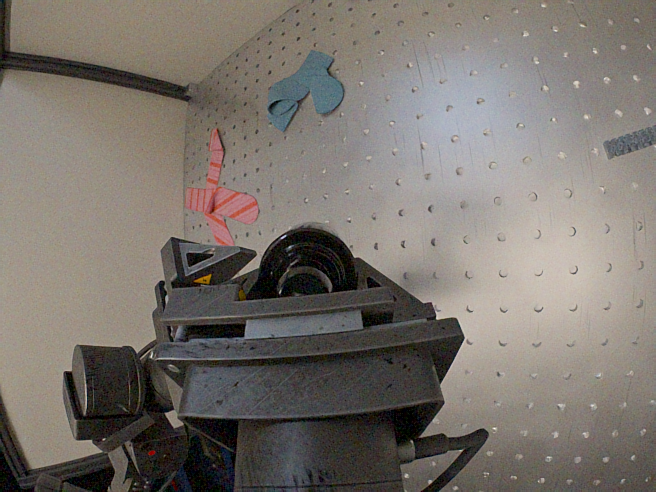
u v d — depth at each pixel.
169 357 0.084
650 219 0.227
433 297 0.428
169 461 0.209
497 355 0.365
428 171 0.427
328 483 0.059
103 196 0.714
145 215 0.827
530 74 0.315
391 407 0.072
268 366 0.085
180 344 0.088
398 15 0.434
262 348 0.086
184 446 0.219
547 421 0.307
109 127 0.718
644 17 0.173
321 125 0.554
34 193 0.536
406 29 0.428
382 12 0.454
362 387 0.077
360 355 0.085
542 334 0.325
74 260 0.634
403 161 0.452
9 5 0.244
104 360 0.162
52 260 0.579
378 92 0.473
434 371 0.081
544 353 0.321
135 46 0.613
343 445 0.068
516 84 0.331
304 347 0.085
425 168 0.430
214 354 0.085
